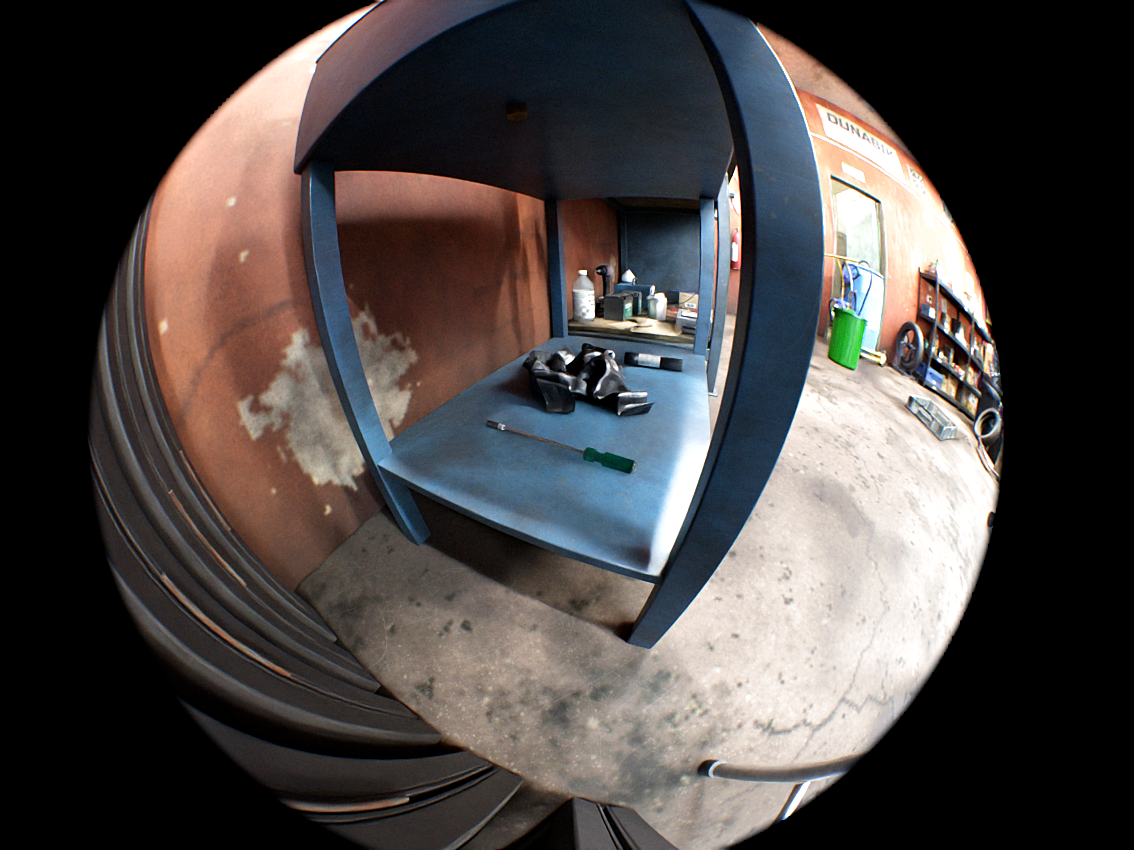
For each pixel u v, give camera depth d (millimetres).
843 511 397
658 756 155
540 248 896
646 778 129
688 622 318
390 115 128
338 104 80
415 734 144
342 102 79
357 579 394
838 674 135
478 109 162
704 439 370
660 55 59
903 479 382
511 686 266
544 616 357
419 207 445
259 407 285
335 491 439
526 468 346
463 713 227
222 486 228
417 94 107
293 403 342
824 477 500
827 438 630
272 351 289
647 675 263
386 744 107
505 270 763
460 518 528
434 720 211
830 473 506
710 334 897
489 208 623
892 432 585
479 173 377
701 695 217
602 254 1477
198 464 186
